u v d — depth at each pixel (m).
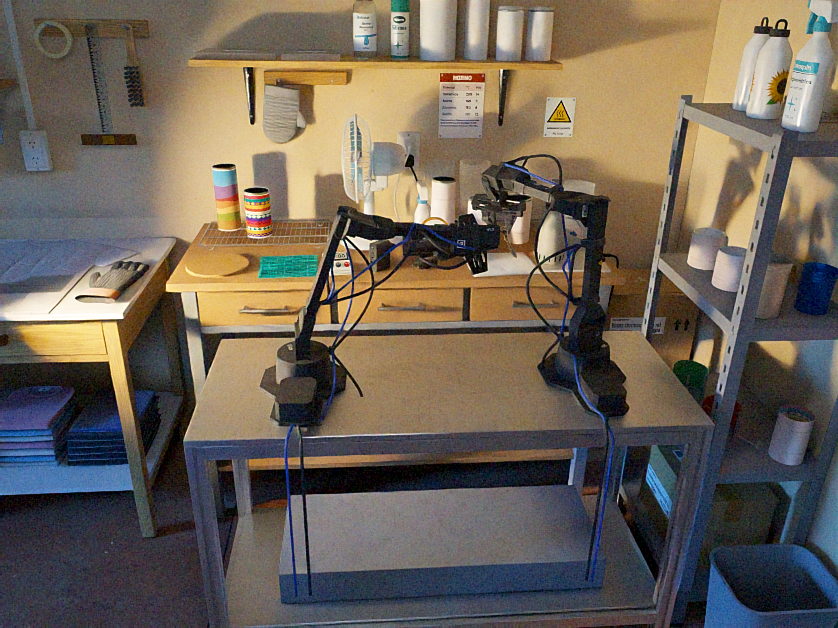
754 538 2.002
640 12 2.294
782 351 1.995
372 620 1.811
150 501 2.227
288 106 2.280
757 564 1.852
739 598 1.888
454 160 2.446
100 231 2.449
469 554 1.883
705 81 2.402
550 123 2.416
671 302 2.418
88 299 1.976
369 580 1.841
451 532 1.957
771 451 1.844
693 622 2.007
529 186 1.773
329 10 2.217
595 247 1.662
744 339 1.618
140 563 2.171
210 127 2.334
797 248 1.919
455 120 2.386
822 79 1.468
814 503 1.843
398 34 2.133
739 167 2.203
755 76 1.650
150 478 2.251
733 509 1.950
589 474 2.606
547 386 1.754
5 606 2.015
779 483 2.021
